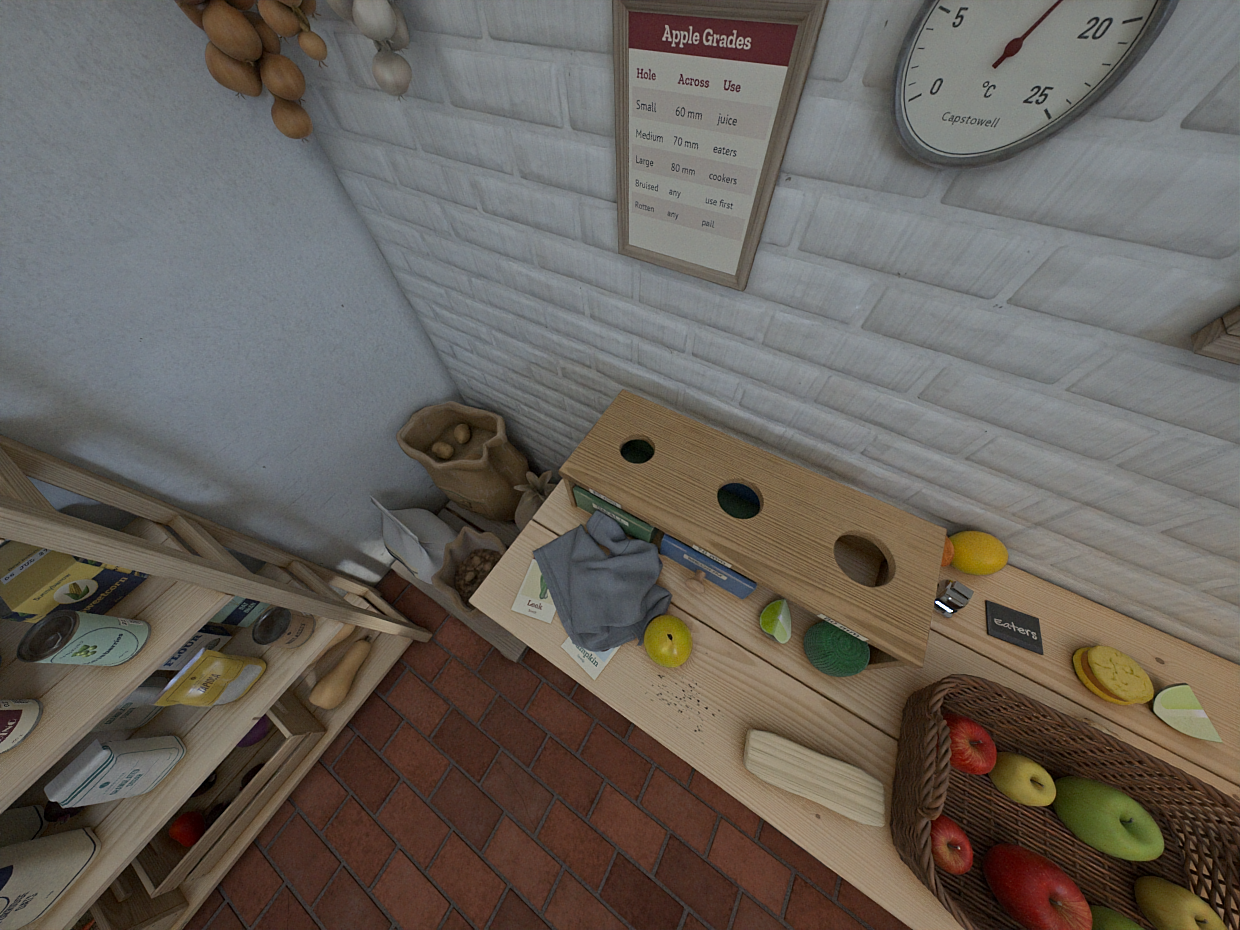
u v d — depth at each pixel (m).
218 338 0.813
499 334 1.005
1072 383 0.431
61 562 0.653
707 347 0.666
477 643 1.436
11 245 0.571
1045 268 0.372
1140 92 0.279
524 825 1.163
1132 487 0.476
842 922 1.036
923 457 0.601
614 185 0.538
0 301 0.582
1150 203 0.312
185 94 0.645
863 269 0.456
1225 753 0.522
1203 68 0.261
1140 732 0.537
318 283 0.926
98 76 0.572
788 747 0.506
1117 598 0.610
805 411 0.657
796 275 0.498
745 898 1.066
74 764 0.748
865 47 0.331
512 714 1.313
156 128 0.634
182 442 0.837
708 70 0.387
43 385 0.649
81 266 0.630
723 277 0.540
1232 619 0.534
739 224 0.480
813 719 0.557
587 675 0.598
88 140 0.587
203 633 0.940
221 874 1.044
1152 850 0.424
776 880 1.082
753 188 0.443
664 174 0.483
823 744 0.542
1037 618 0.614
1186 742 0.529
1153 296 0.349
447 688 1.361
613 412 0.688
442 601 1.469
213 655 0.855
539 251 0.707
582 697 1.332
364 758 1.264
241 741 1.118
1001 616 0.617
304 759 1.170
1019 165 0.333
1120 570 0.568
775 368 0.624
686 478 0.611
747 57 0.365
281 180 0.791
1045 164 0.325
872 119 0.359
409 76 0.521
